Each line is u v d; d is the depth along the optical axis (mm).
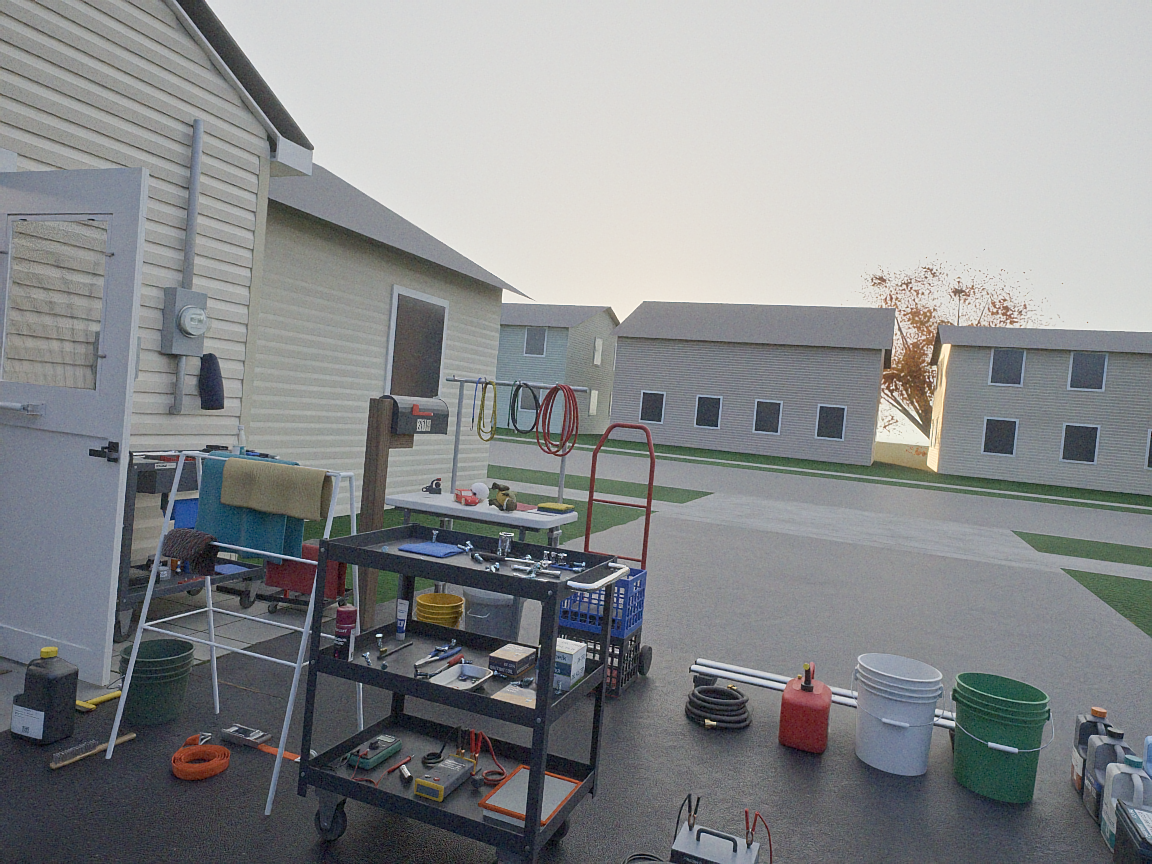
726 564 6746
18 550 3204
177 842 2069
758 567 6744
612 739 2937
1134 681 4372
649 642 4226
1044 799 2790
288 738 2715
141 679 2713
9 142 3393
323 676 3315
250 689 3109
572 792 2099
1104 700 3980
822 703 2991
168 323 4137
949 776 2899
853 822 2488
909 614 5483
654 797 2525
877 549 8465
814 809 2547
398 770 2208
